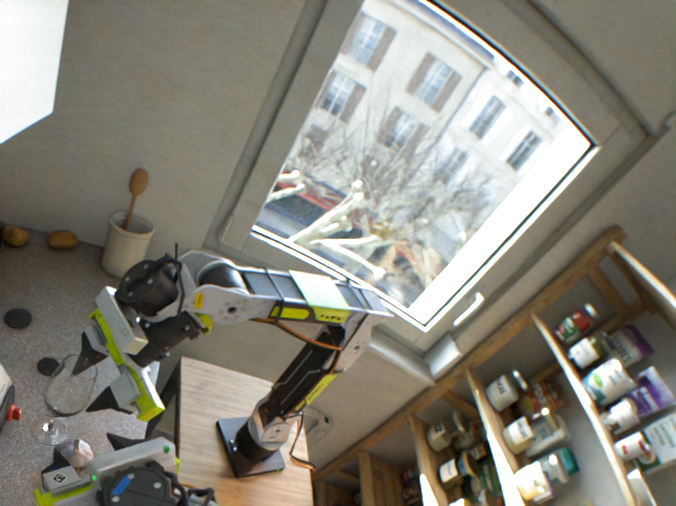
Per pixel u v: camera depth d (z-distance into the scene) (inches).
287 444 34.60
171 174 33.95
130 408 20.35
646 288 13.72
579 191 15.01
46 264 41.06
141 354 19.44
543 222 19.48
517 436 29.44
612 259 15.90
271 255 38.75
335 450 65.00
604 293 18.89
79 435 31.46
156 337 18.74
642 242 13.40
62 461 19.32
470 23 10.85
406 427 53.30
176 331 18.40
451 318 34.48
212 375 36.87
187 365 36.88
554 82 10.21
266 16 17.41
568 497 26.01
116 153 33.31
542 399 30.15
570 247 19.21
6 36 8.01
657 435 14.35
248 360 53.99
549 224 19.20
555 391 28.35
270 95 24.02
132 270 17.20
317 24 16.59
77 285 40.02
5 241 42.29
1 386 27.69
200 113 27.21
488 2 8.87
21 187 39.23
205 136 29.17
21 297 37.87
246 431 31.14
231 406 35.46
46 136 32.93
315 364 22.25
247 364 54.73
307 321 17.41
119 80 26.11
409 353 41.98
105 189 37.49
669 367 14.16
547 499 26.37
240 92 24.18
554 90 10.65
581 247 18.39
